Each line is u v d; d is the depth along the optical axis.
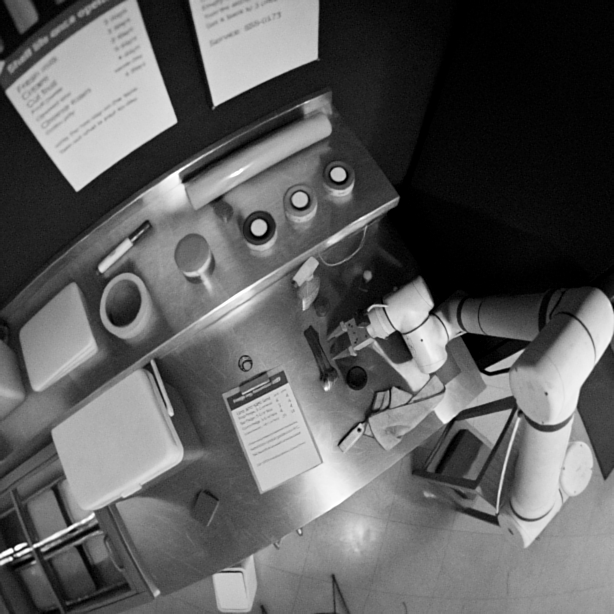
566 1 0.409
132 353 0.633
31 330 0.641
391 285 1.380
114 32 0.388
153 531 1.145
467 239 1.132
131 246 0.686
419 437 1.243
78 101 0.438
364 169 0.728
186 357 1.309
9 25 0.257
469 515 1.814
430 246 1.374
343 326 1.265
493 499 1.171
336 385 1.289
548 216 0.758
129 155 0.596
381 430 1.239
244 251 0.682
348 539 1.955
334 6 0.563
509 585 1.829
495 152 0.832
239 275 0.671
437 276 1.427
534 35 0.530
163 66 0.493
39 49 0.323
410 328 1.152
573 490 0.905
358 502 2.012
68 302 0.657
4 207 0.470
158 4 0.395
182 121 0.612
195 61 0.521
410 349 1.188
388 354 1.317
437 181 1.137
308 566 1.911
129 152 0.591
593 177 0.576
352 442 1.226
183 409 1.217
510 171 0.814
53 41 0.330
